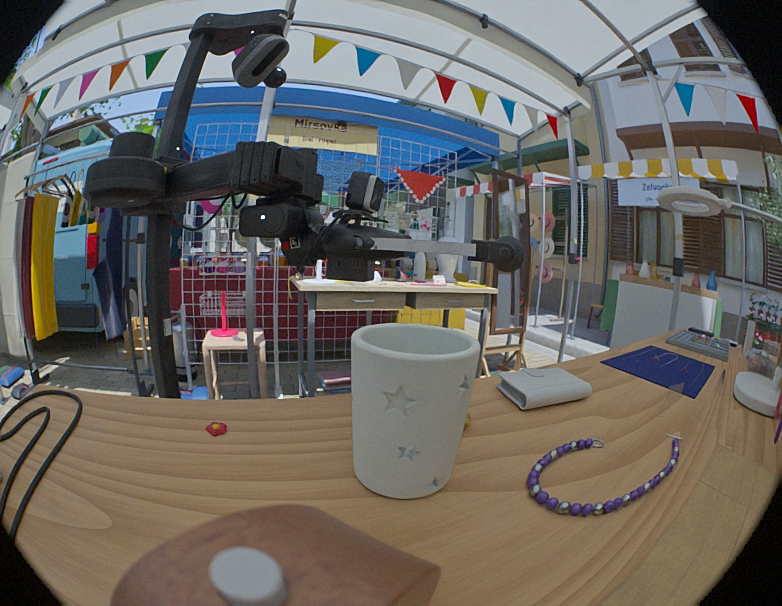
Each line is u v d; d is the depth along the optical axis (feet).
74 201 3.448
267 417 0.907
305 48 4.639
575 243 6.486
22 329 2.961
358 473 0.639
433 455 0.569
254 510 0.189
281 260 7.686
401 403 0.545
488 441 0.836
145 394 4.948
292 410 0.974
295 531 0.179
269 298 7.563
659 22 1.437
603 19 1.826
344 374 5.842
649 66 2.288
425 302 5.381
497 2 2.688
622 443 0.712
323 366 8.248
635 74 7.871
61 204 4.778
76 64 2.122
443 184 11.626
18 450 0.268
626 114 9.464
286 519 0.192
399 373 0.532
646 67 2.312
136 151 1.024
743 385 0.656
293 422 0.899
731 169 3.358
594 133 13.217
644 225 11.731
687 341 1.819
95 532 0.257
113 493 0.393
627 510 0.427
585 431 0.830
